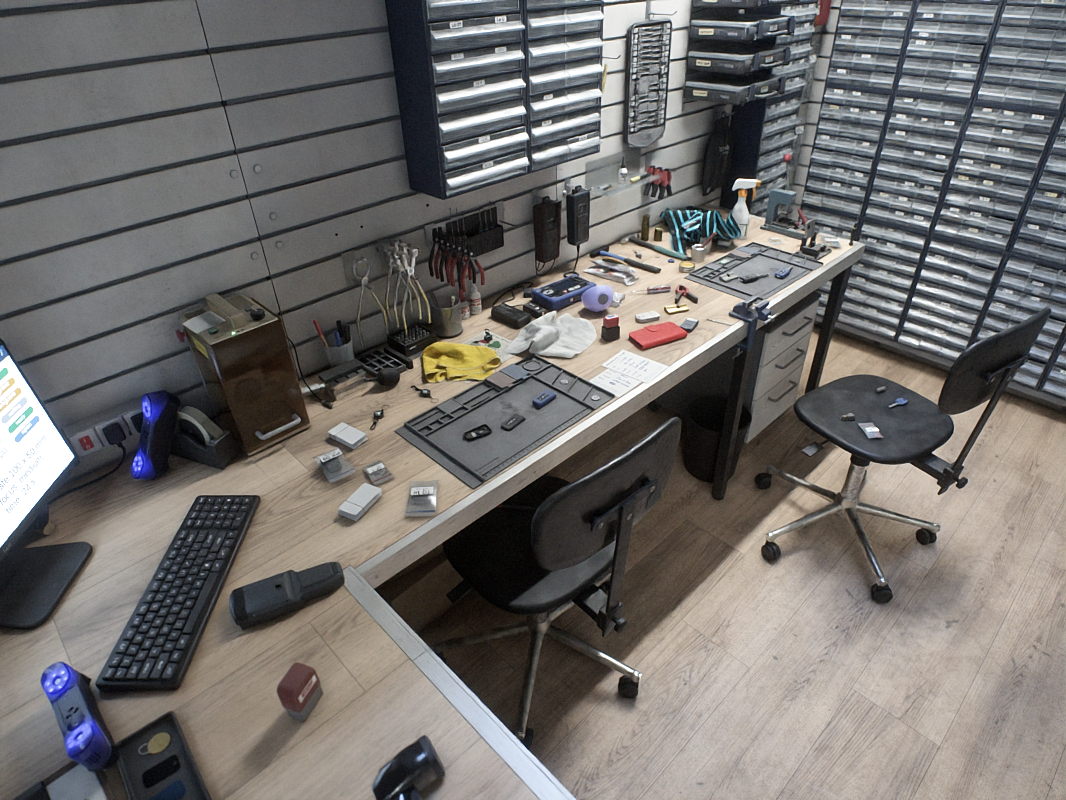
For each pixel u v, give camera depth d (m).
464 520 1.352
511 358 1.812
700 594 2.123
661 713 1.796
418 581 1.934
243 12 1.304
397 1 1.463
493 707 1.828
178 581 1.167
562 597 1.524
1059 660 1.870
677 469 2.632
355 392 1.698
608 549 1.638
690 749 1.711
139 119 1.263
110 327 1.368
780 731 1.740
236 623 1.098
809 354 3.322
